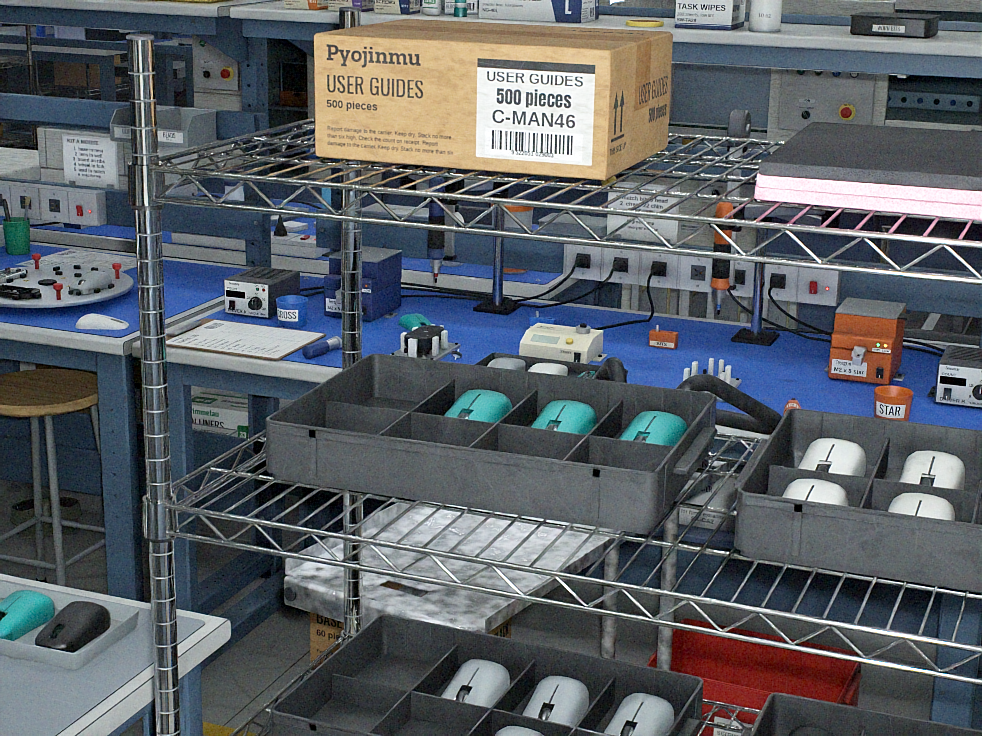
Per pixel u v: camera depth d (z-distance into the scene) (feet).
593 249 12.558
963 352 10.755
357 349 6.646
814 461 5.519
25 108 14.299
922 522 4.816
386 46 5.107
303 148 5.535
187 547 12.077
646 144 5.346
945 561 4.828
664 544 5.187
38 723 6.395
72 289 12.535
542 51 4.931
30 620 7.127
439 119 5.106
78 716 6.453
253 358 11.339
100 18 12.812
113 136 13.496
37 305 12.225
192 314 12.488
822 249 20.429
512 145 5.042
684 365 11.344
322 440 5.512
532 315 12.143
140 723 12.238
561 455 5.727
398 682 6.525
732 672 12.575
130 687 6.703
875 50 10.625
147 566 15.023
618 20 11.794
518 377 6.203
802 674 12.344
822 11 19.700
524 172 5.053
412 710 6.236
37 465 14.082
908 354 11.718
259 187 13.816
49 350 12.087
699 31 11.030
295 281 12.607
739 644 12.494
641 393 6.050
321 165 5.298
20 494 16.714
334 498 5.474
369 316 12.258
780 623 14.103
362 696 6.311
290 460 5.576
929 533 4.822
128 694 6.646
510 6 11.652
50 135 16.396
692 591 13.152
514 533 8.083
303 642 13.581
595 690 6.424
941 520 4.802
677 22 11.231
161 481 5.391
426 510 8.357
